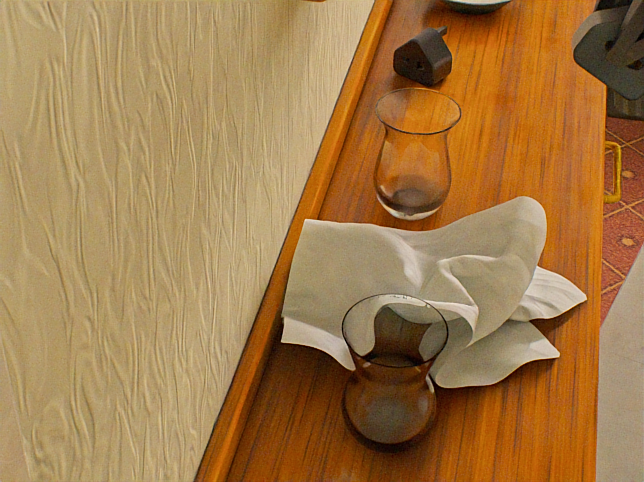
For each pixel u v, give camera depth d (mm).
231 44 614
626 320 988
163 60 501
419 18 1187
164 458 602
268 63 713
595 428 750
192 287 608
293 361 790
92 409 475
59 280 417
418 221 918
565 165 984
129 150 473
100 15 419
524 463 724
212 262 644
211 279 647
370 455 726
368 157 987
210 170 609
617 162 1075
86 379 462
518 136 1018
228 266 685
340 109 994
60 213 408
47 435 428
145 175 499
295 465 718
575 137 1019
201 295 630
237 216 689
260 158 730
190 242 590
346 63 1037
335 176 963
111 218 463
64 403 441
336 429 743
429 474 715
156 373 563
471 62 1119
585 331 821
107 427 498
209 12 562
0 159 353
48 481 436
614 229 2318
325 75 932
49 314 412
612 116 2646
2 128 351
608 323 985
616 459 866
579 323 828
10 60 350
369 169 973
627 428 891
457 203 938
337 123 976
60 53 387
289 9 752
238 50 632
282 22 736
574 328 823
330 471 715
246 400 731
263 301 797
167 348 576
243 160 683
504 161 987
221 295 678
